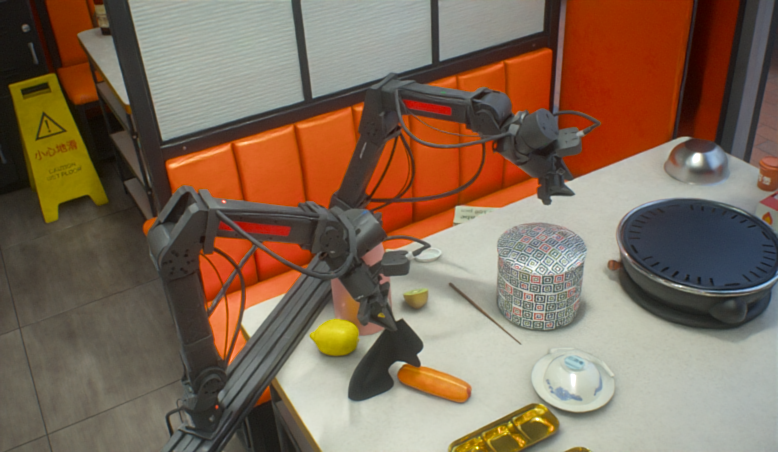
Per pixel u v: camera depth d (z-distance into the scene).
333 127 2.171
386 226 2.443
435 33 2.258
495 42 2.404
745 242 1.612
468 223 1.920
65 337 2.786
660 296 1.561
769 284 1.494
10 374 2.636
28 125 3.321
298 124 2.133
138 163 3.205
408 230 2.434
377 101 1.491
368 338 1.586
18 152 3.586
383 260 1.332
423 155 2.384
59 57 3.826
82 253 3.230
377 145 1.565
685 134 2.462
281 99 2.106
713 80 2.298
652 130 2.282
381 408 1.426
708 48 2.277
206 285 2.194
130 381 2.579
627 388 1.434
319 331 1.523
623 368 1.477
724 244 1.608
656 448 1.315
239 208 1.143
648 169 2.089
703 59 2.306
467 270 1.759
